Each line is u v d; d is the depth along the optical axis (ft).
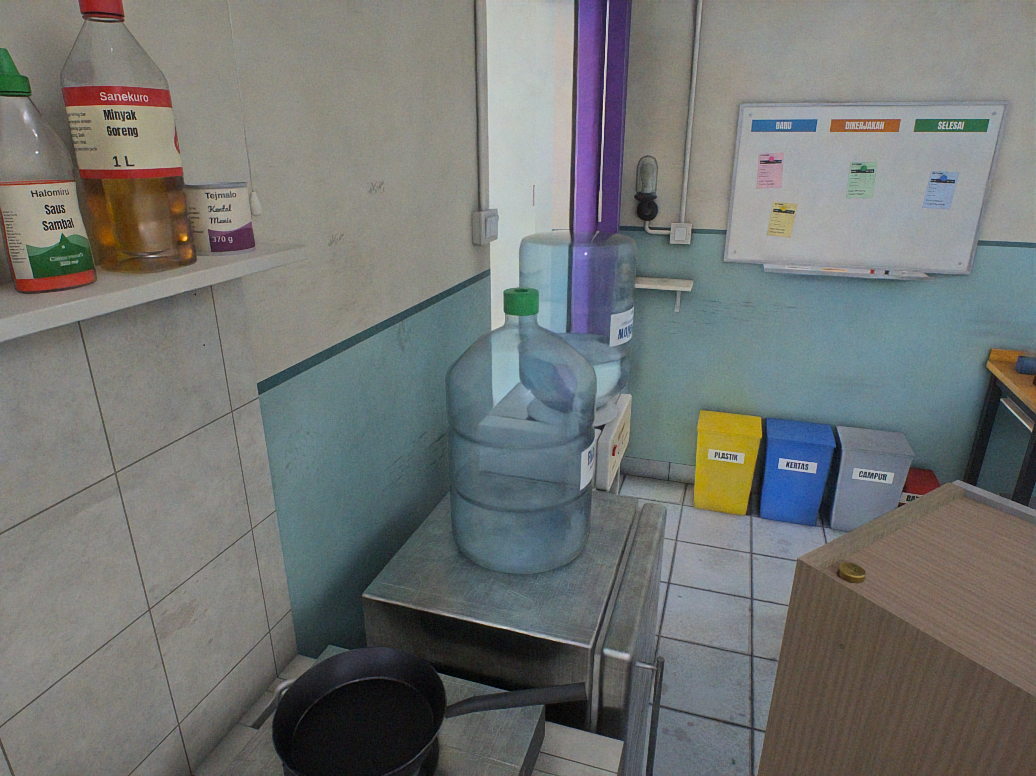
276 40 3.161
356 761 2.669
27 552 2.240
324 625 4.163
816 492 9.105
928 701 1.911
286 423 3.570
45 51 2.129
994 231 8.082
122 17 2.110
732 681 6.642
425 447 5.340
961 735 1.844
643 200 8.871
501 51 9.194
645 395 10.249
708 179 8.916
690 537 9.078
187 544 2.946
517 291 3.685
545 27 8.308
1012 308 8.298
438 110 4.895
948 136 7.866
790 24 8.026
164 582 2.841
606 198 8.676
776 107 8.335
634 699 3.640
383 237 4.337
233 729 3.374
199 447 2.953
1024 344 8.390
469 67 5.340
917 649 1.912
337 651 3.472
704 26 8.321
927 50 7.685
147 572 2.746
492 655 3.532
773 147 8.499
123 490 2.589
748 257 9.050
